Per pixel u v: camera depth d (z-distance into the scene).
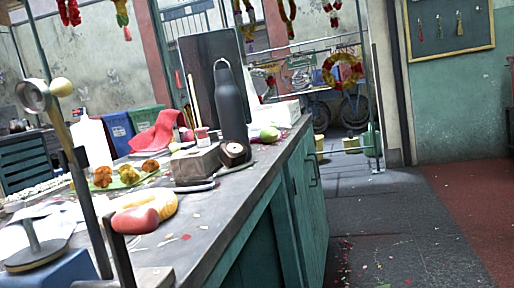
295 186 1.139
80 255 0.351
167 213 0.638
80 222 0.718
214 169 0.939
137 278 0.413
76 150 0.387
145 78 6.265
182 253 0.499
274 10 5.463
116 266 0.309
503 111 2.735
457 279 1.450
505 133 2.765
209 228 0.570
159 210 0.623
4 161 3.395
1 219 0.877
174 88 1.943
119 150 6.124
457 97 2.792
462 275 1.469
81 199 0.399
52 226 0.686
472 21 2.638
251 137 1.273
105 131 6.154
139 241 0.571
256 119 1.553
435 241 1.764
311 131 1.736
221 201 0.694
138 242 0.568
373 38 2.846
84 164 0.396
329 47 3.196
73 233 0.671
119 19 1.701
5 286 0.317
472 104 2.777
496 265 1.496
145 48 6.136
